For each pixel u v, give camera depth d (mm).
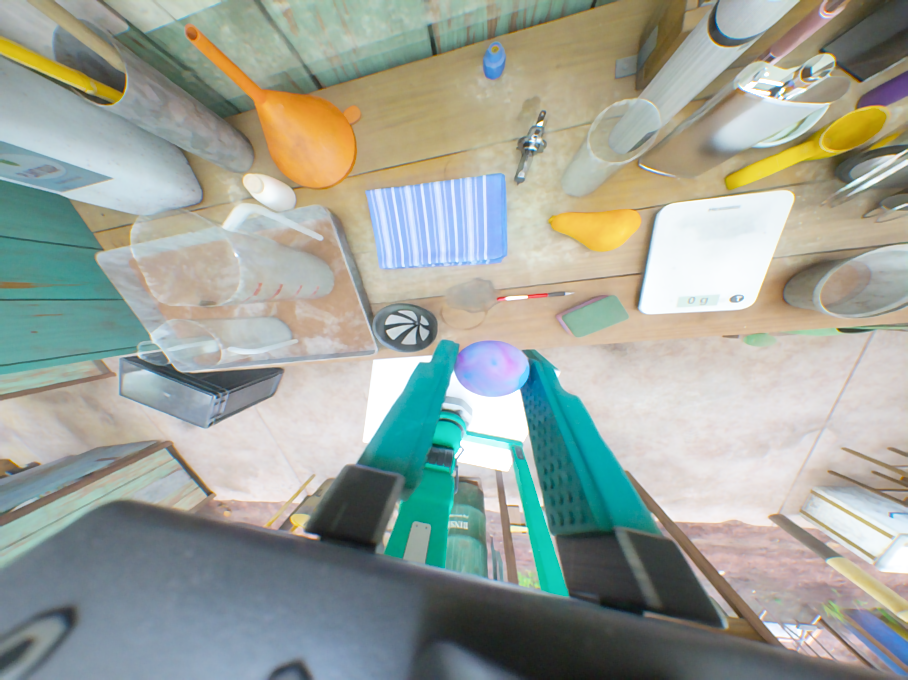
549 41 254
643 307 332
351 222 353
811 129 255
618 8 239
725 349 1106
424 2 258
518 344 396
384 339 339
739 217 278
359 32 248
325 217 348
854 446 1214
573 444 54
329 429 1665
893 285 277
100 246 450
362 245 364
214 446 1917
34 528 1345
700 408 1240
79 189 300
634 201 299
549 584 292
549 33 251
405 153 310
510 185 309
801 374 1106
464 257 334
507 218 324
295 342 449
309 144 284
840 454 1242
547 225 322
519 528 1394
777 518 1433
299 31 242
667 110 216
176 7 214
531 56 260
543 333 383
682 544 1036
